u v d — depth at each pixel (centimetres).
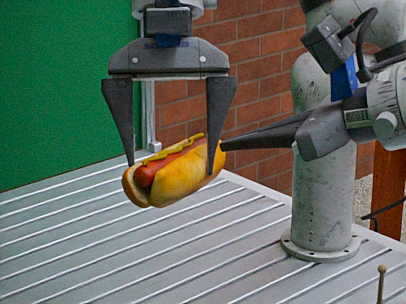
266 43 323.9
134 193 95.1
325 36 87.4
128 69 99.8
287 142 91.4
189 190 96.9
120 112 99.7
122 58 100.0
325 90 139.8
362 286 142.0
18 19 164.5
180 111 304.9
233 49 313.9
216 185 176.3
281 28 327.0
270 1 319.9
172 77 101.0
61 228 157.8
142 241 153.9
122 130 99.5
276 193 172.9
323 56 88.1
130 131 99.5
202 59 100.3
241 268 145.9
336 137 88.3
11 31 164.2
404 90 85.5
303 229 148.8
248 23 315.5
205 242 153.8
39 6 166.7
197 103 309.1
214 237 155.5
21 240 154.4
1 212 163.2
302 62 141.7
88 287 139.9
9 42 164.4
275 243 155.1
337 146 88.5
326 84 139.6
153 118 189.4
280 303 136.8
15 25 164.4
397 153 253.6
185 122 307.7
